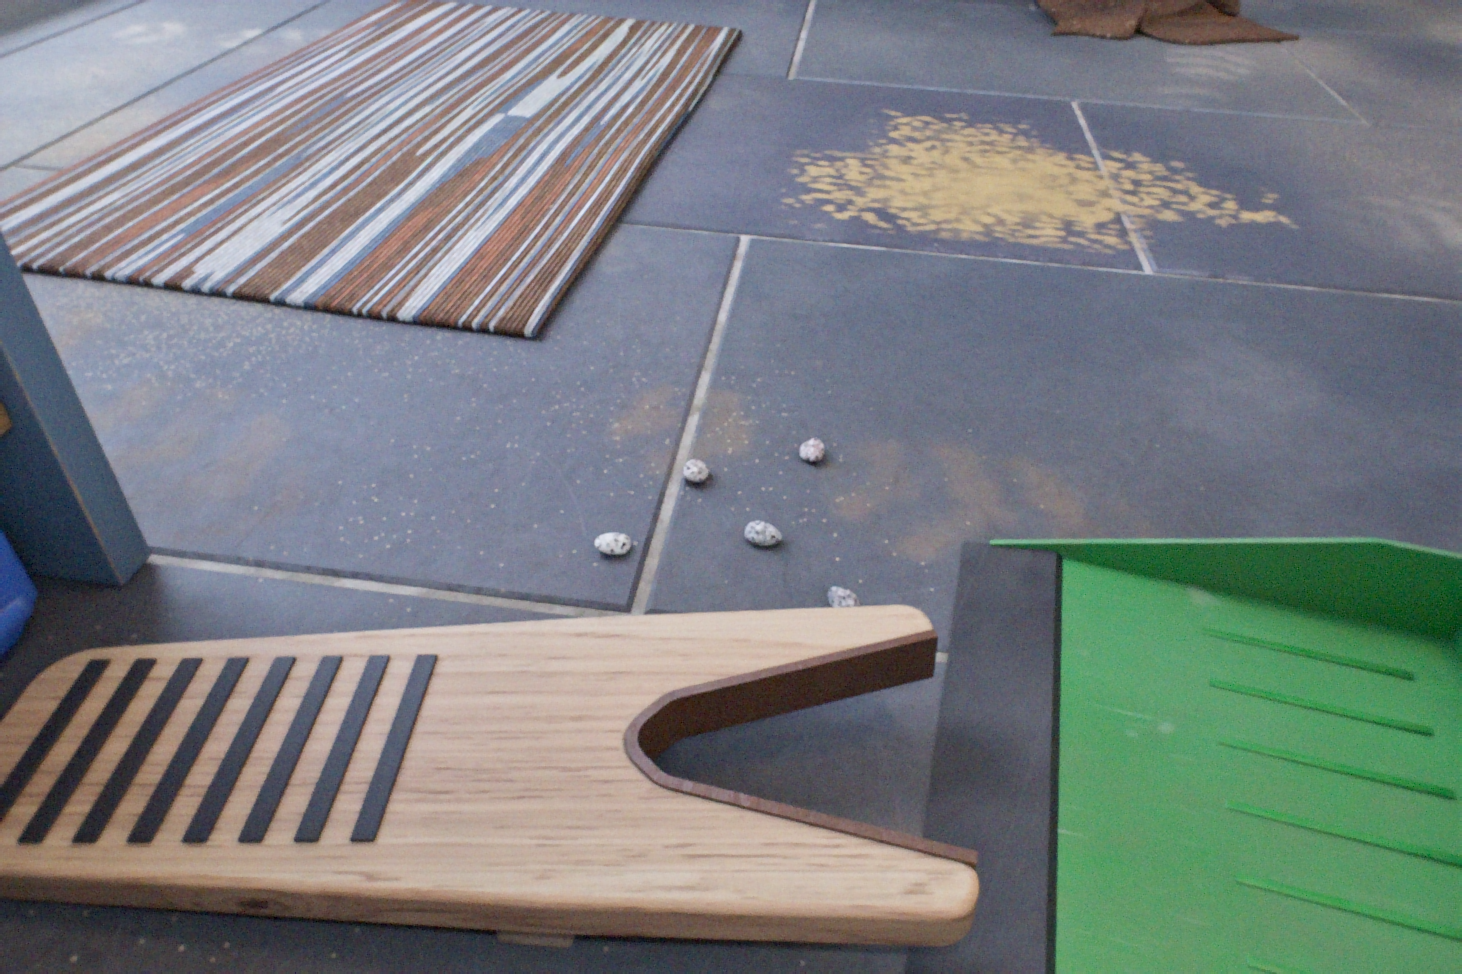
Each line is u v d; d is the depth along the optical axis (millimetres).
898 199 795
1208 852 343
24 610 393
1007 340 626
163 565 440
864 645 352
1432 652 423
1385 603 428
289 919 317
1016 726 381
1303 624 433
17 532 413
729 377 579
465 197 753
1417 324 664
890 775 368
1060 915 323
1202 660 413
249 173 773
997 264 711
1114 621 429
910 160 867
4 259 346
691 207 769
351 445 514
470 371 574
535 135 863
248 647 369
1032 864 334
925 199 797
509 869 293
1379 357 627
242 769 326
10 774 327
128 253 660
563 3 1254
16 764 331
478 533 464
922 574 454
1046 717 383
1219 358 618
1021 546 463
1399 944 320
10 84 932
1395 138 965
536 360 586
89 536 409
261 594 428
